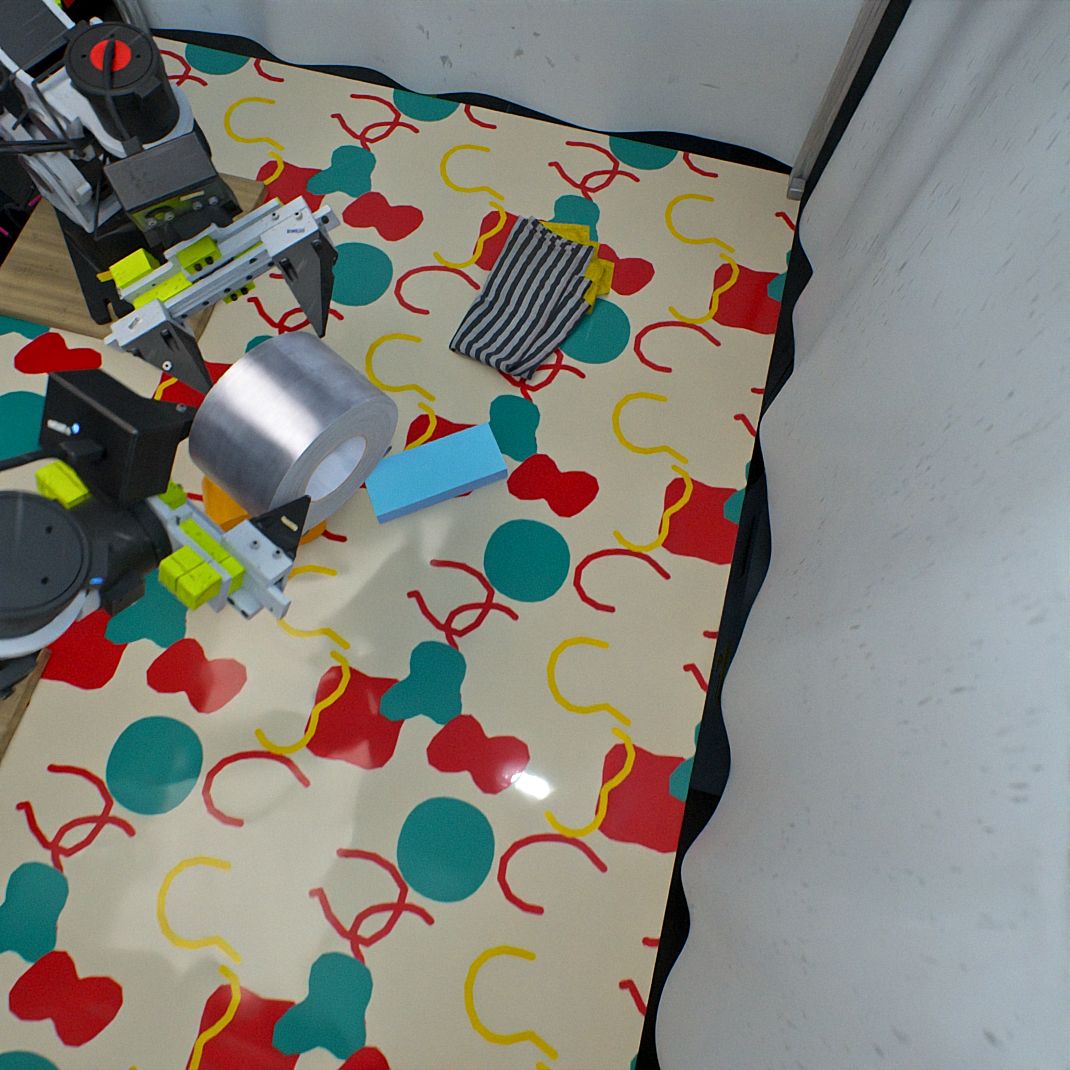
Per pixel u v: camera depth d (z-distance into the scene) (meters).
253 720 0.777
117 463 0.406
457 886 0.731
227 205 0.607
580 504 0.857
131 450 0.401
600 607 0.820
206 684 0.788
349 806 0.753
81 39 0.528
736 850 0.611
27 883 0.727
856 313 0.636
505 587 0.826
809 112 0.937
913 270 0.532
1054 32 0.406
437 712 0.783
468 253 0.963
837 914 0.395
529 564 0.834
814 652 0.540
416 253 0.962
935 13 0.663
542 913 0.725
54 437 0.421
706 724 1.237
